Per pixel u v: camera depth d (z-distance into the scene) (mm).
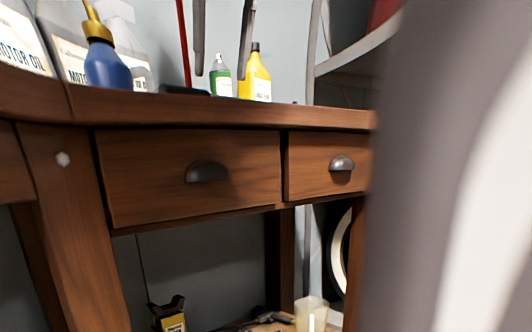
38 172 425
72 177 452
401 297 145
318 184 761
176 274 1157
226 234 1238
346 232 1474
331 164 763
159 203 541
